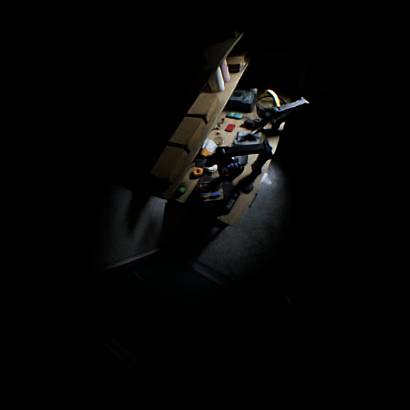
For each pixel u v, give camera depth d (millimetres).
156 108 456
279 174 1563
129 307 771
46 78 266
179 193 1232
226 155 665
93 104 298
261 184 1659
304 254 1220
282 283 1052
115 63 378
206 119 722
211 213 1063
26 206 421
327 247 1094
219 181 1020
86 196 626
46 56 220
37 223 481
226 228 1765
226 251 1693
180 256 1968
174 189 774
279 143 1611
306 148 1413
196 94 435
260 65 963
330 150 1235
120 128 438
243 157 1010
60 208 544
